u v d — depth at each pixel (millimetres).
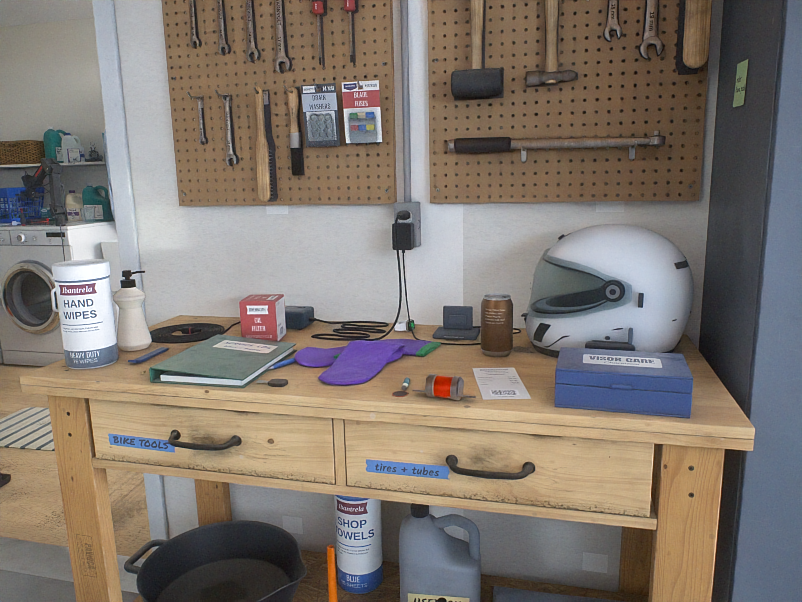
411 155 1514
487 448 1058
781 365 1012
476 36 1359
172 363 1207
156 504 1898
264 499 1815
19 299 4408
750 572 1090
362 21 1457
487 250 1514
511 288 1517
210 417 1184
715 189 1317
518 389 1099
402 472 1105
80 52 4728
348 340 1453
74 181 4964
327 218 1599
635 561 1522
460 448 1070
